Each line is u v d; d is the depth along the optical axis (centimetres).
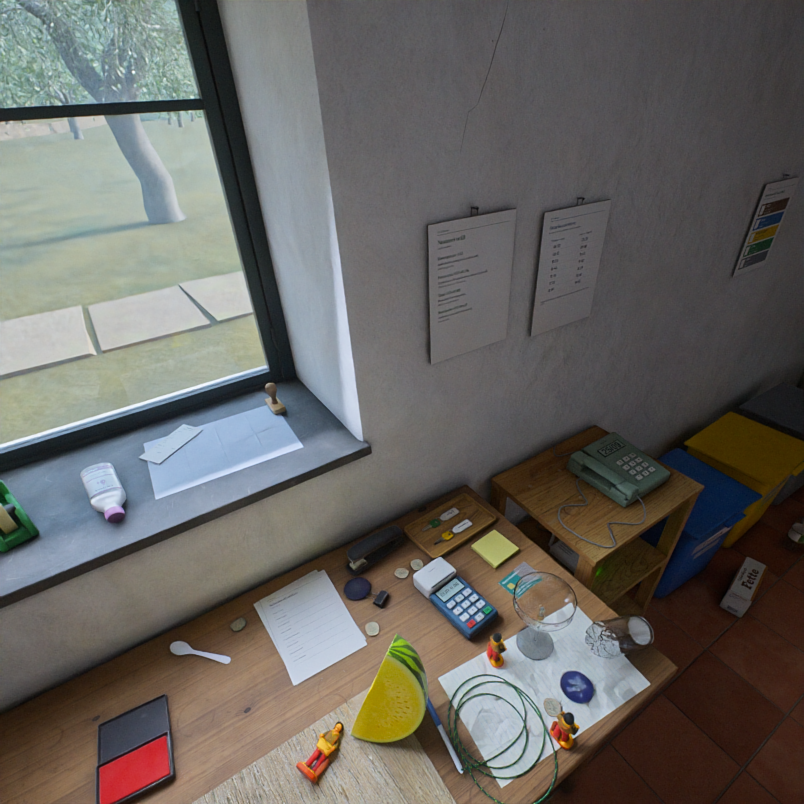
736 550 192.0
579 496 125.9
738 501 158.2
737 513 154.4
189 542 89.1
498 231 92.4
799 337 227.2
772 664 153.7
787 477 184.3
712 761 132.3
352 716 80.3
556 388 132.1
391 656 69.7
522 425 131.5
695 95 105.6
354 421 100.7
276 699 83.3
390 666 70.3
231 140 92.9
